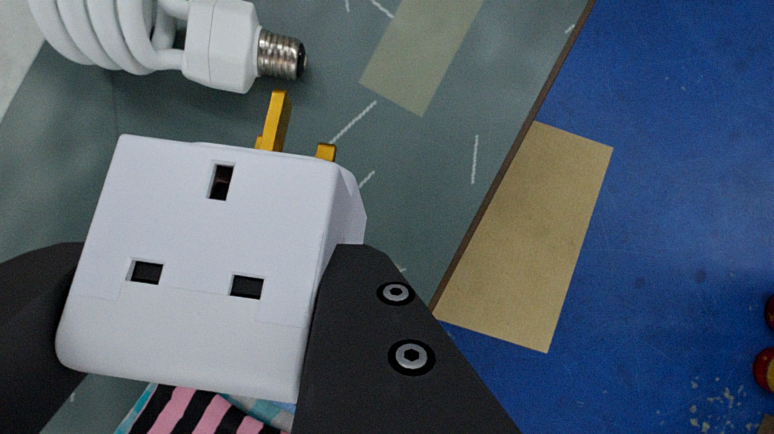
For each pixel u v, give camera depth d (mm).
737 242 1068
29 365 74
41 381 77
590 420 1054
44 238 250
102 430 254
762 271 1073
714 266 1066
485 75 264
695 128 1057
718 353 1070
